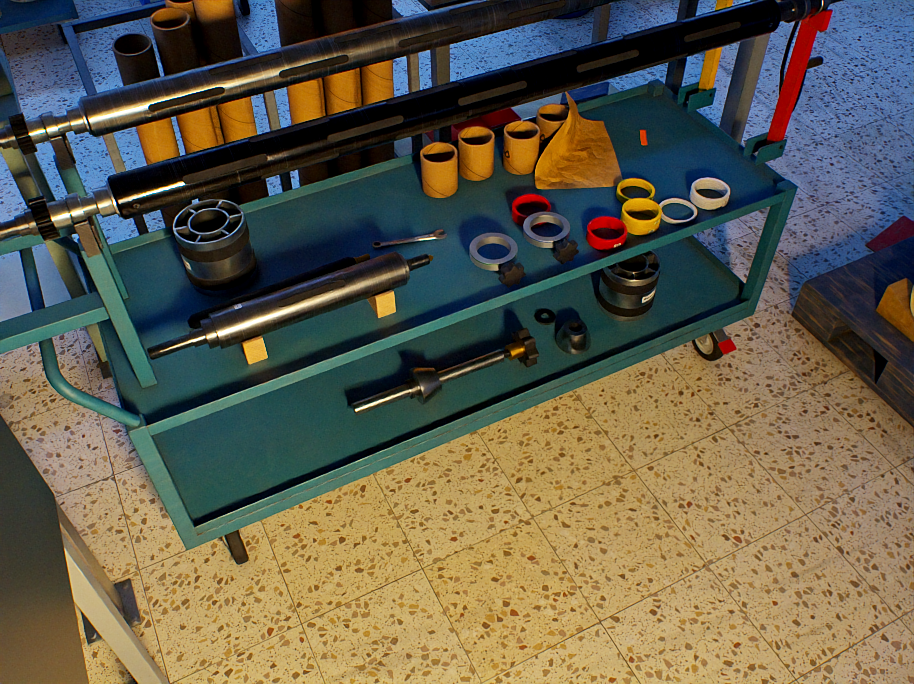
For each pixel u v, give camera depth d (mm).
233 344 1638
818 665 1793
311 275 1792
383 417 2020
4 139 1461
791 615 1871
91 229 1326
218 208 1770
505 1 1737
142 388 1624
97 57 3646
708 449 2183
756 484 2107
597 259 1858
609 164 2098
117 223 2858
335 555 1991
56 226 1314
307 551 2000
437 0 2045
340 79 2135
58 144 1485
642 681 1777
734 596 1905
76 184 1572
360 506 2082
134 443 1540
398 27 1665
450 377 2032
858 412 2257
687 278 2336
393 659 1818
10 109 1876
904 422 2232
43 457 2197
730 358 2397
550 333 2200
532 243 1846
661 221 1945
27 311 2281
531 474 2139
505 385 2082
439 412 2027
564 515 2056
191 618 1889
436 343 2182
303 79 1629
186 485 1896
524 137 2090
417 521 2051
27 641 810
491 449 2194
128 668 1457
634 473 2136
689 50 1667
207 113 2042
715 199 1950
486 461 2168
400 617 1884
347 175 2053
